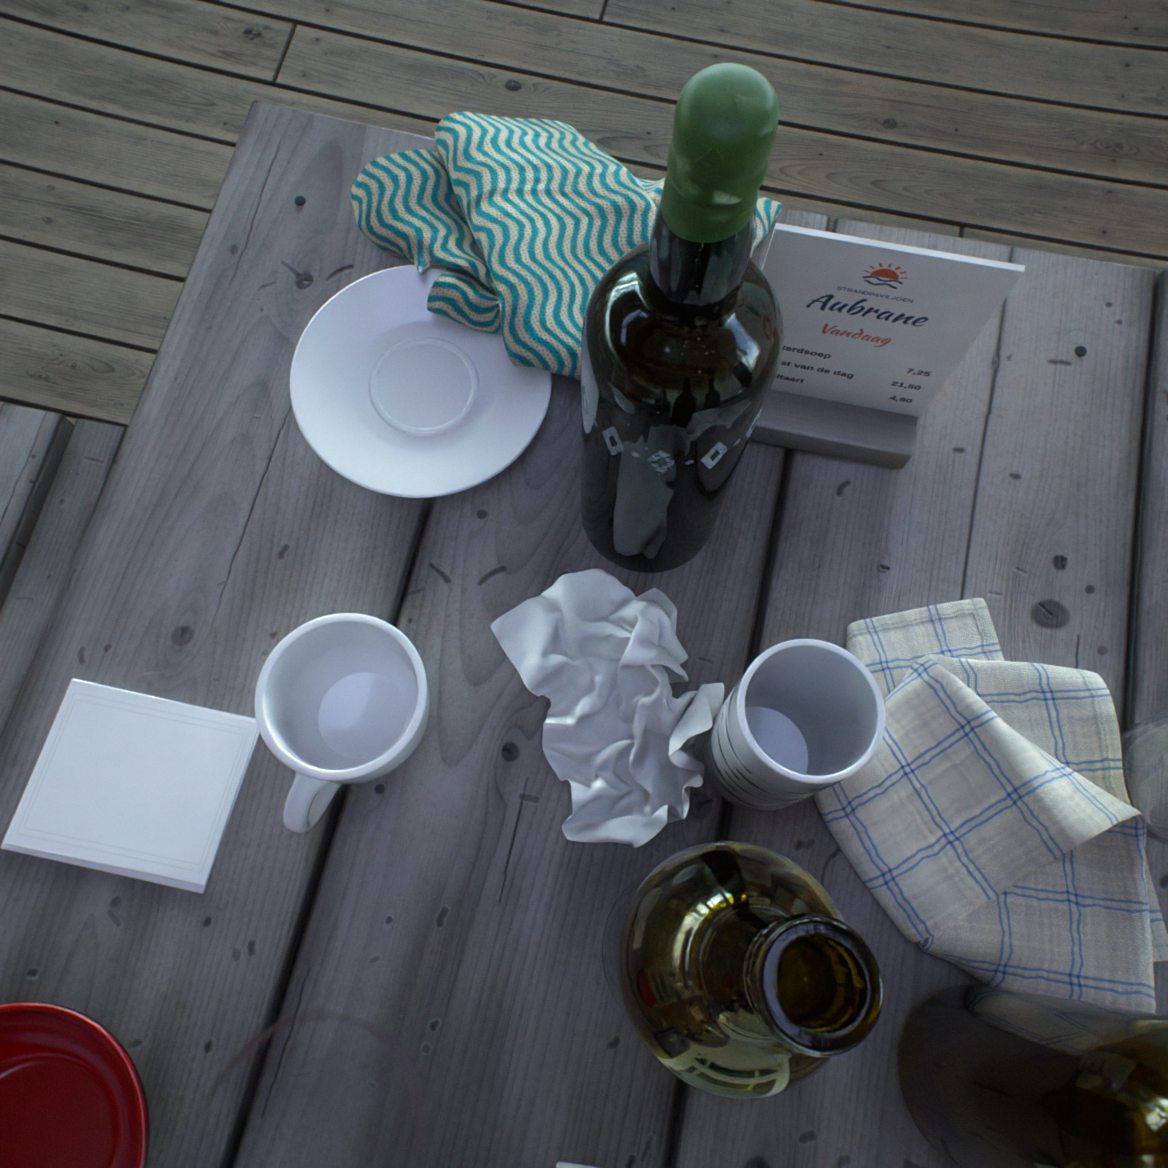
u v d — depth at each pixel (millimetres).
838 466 584
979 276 454
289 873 511
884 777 505
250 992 494
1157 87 1610
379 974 498
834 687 451
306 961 499
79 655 544
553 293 566
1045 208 1546
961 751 510
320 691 524
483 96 1602
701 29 1645
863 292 480
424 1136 477
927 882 496
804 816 523
